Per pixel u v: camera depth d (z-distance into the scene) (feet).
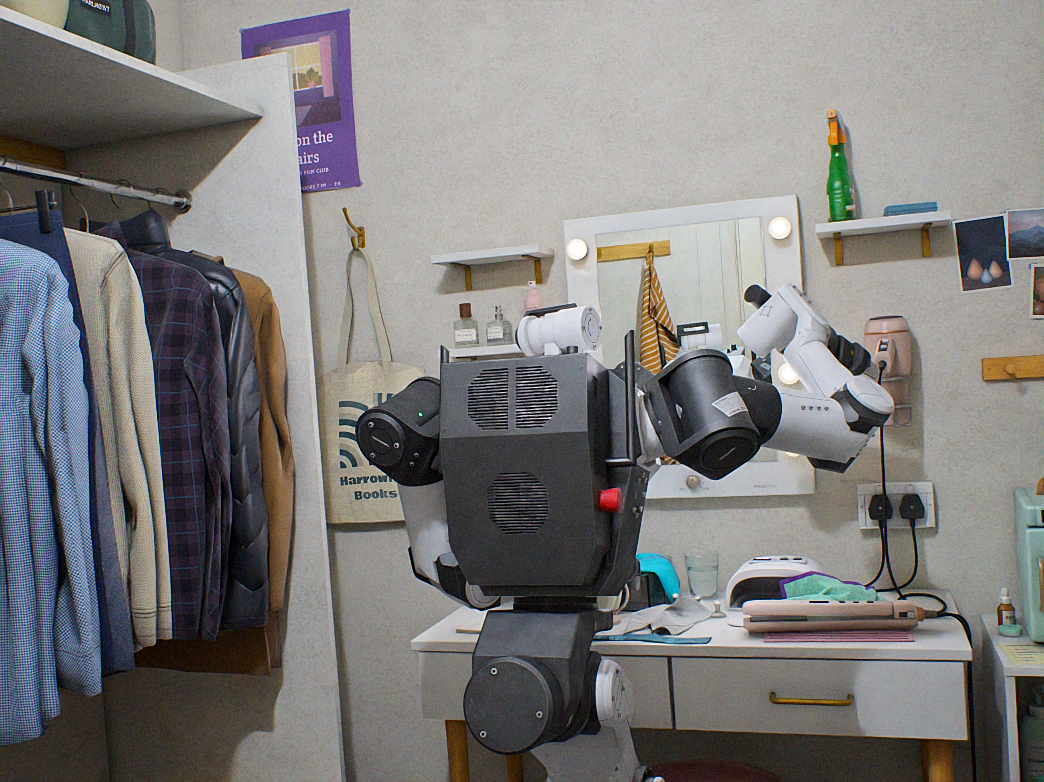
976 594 6.898
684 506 7.484
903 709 5.673
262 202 6.689
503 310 7.846
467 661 6.468
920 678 5.638
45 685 4.793
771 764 7.372
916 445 6.975
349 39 8.129
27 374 4.789
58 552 4.820
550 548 4.294
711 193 7.324
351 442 8.108
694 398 4.552
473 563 4.406
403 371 7.992
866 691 5.730
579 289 7.503
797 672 5.842
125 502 5.345
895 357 6.664
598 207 7.582
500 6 7.745
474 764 8.089
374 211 8.141
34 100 5.903
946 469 6.922
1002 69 6.704
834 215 6.785
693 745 7.542
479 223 7.874
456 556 4.428
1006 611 6.401
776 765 7.361
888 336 6.658
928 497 6.860
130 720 7.202
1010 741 5.736
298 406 6.673
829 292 7.105
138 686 7.167
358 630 8.352
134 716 7.189
